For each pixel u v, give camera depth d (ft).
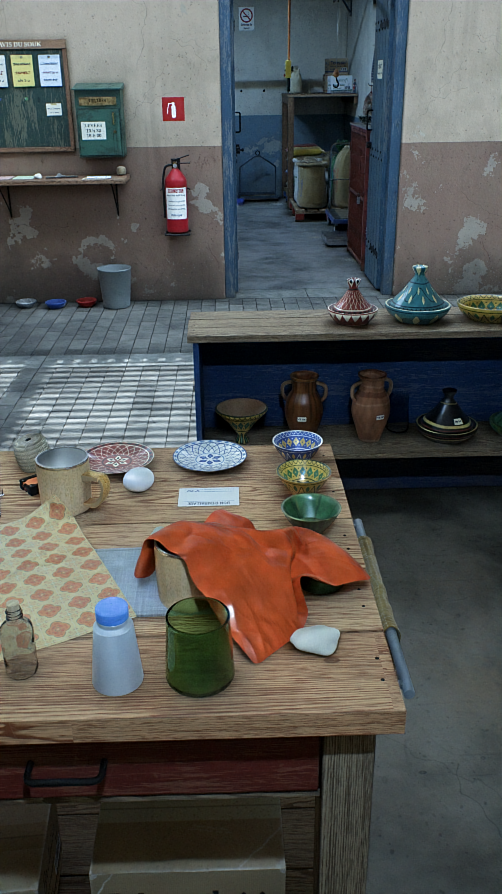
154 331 17.523
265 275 22.319
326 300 19.740
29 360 15.861
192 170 18.802
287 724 3.088
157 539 3.530
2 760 3.277
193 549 3.489
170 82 18.046
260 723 3.083
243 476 4.899
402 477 10.483
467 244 19.630
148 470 4.712
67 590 3.795
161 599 3.651
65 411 13.395
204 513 4.494
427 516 10.001
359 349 9.779
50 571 3.944
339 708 3.092
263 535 3.748
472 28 17.754
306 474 4.747
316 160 30.304
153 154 18.642
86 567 3.972
